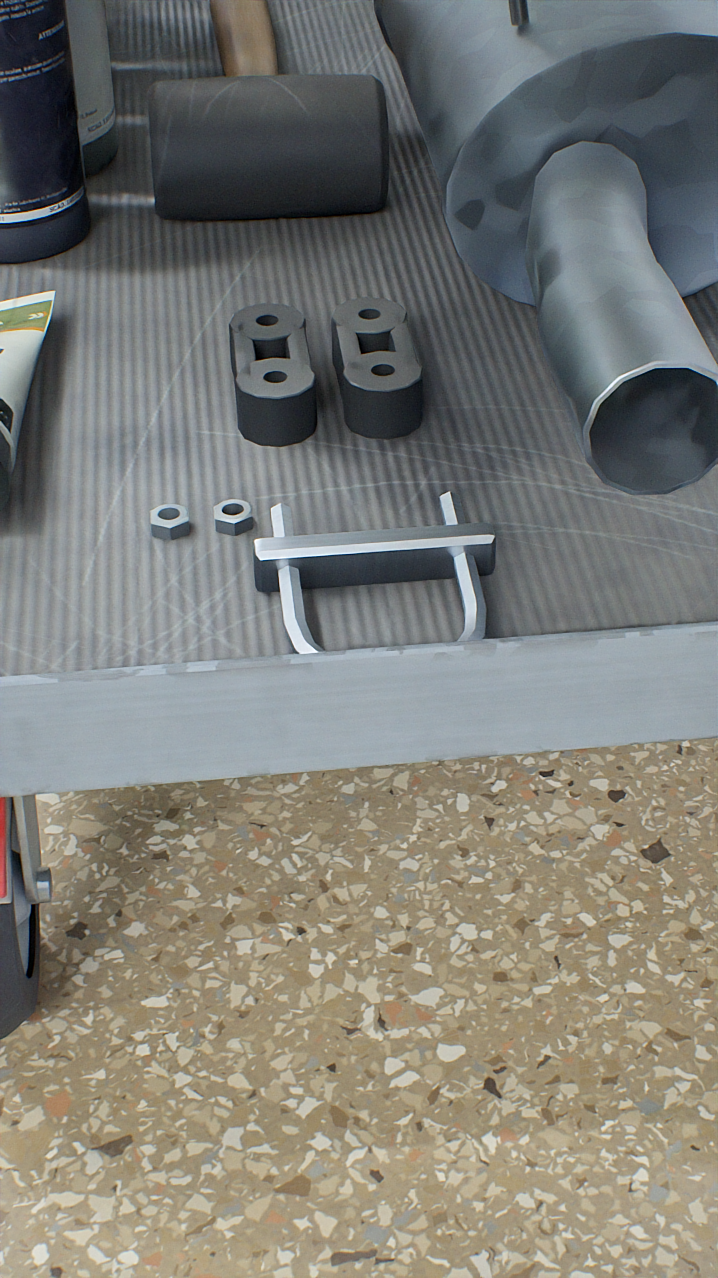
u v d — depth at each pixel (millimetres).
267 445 659
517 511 624
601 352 548
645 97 690
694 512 623
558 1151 575
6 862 527
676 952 641
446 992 628
